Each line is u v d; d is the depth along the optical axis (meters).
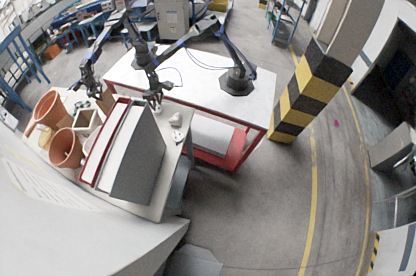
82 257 0.095
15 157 0.228
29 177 0.203
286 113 1.301
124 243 0.202
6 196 0.070
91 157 0.353
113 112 0.422
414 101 1.323
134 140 0.397
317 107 1.104
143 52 0.894
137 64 0.947
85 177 0.325
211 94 0.827
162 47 1.067
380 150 1.330
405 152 0.828
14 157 0.224
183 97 0.815
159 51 1.039
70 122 0.641
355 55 0.596
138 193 0.467
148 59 0.927
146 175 0.519
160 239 0.320
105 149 0.360
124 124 0.402
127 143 0.366
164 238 0.344
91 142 0.582
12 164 0.169
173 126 0.757
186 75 0.900
